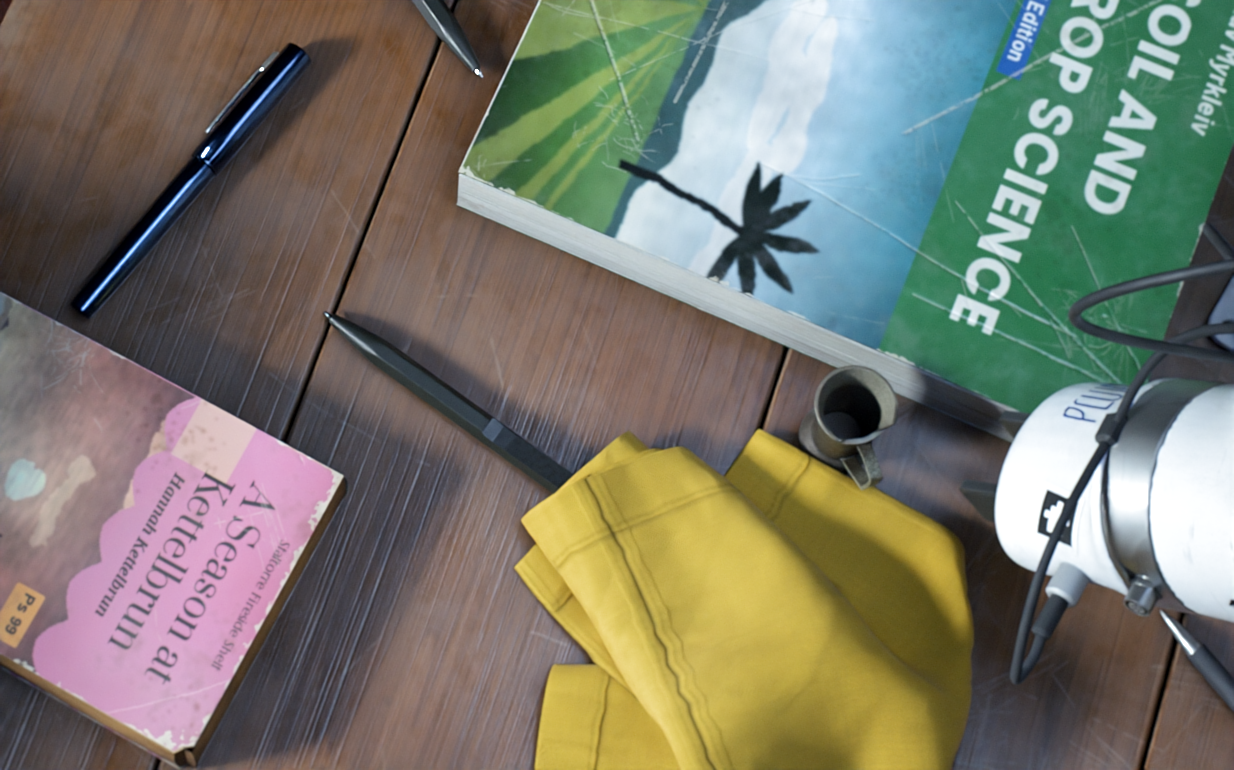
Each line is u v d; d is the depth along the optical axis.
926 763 1.017
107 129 1.133
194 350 1.099
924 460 1.084
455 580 1.067
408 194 1.123
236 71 1.142
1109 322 1.062
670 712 1.008
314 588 1.066
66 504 1.047
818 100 1.096
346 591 1.065
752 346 1.101
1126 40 1.106
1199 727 1.048
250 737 1.045
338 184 1.124
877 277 1.067
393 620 1.061
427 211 1.120
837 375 1.042
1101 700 1.051
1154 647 1.058
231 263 1.112
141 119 1.134
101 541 1.042
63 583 1.036
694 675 1.018
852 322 1.060
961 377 1.052
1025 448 0.960
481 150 1.085
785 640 1.019
